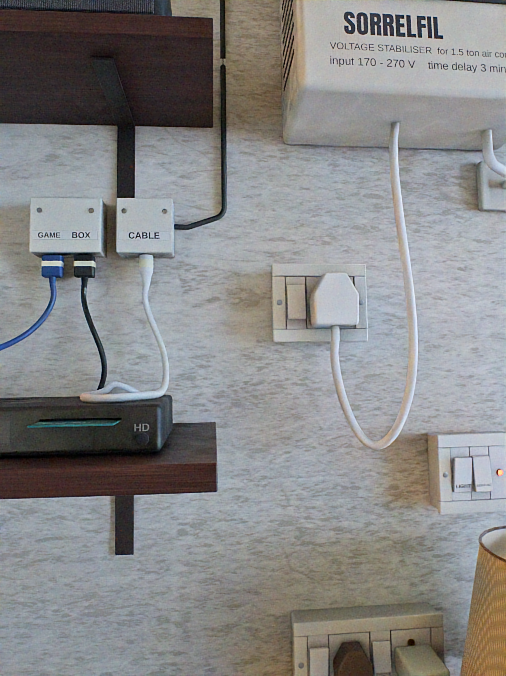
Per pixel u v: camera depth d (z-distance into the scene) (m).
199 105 0.487
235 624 0.497
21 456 0.321
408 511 0.521
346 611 0.497
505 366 0.543
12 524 0.486
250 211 0.531
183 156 0.529
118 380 0.506
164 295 0.516
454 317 0.542
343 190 0.542
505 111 0.467
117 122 0.510
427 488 0.525
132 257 0.510
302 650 0.471
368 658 0.469
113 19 0.380
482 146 0.507
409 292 0.468
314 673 0.467
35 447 0.310
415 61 0.433
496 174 0.546
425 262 0.544
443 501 0.495
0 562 0.482
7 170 0.512
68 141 0.520
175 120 0.516
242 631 0.497
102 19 0.379
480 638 0.414
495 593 0.405
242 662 0.495
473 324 0.543
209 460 0.300
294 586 0.505
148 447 0.318
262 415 0.516
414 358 0.464
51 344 0.503
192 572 0.498
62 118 0.507
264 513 0.508
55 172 0.516
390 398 0.529
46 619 0.482
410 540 0.519
